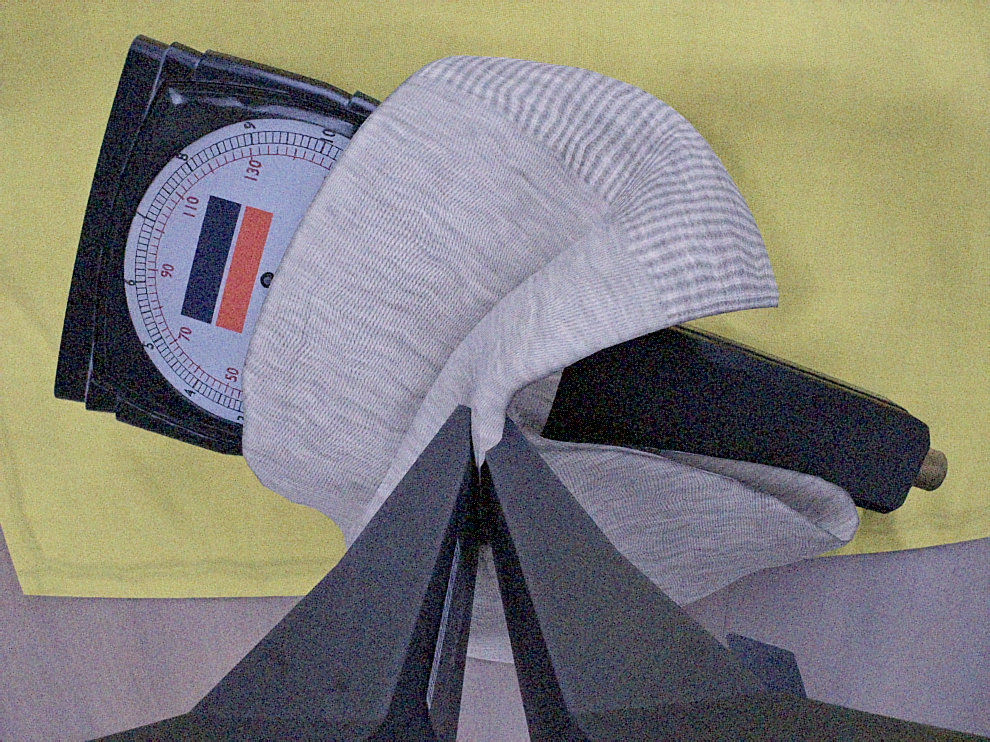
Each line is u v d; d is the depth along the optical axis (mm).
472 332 107
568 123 112
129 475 150
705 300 100
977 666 190
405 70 130
